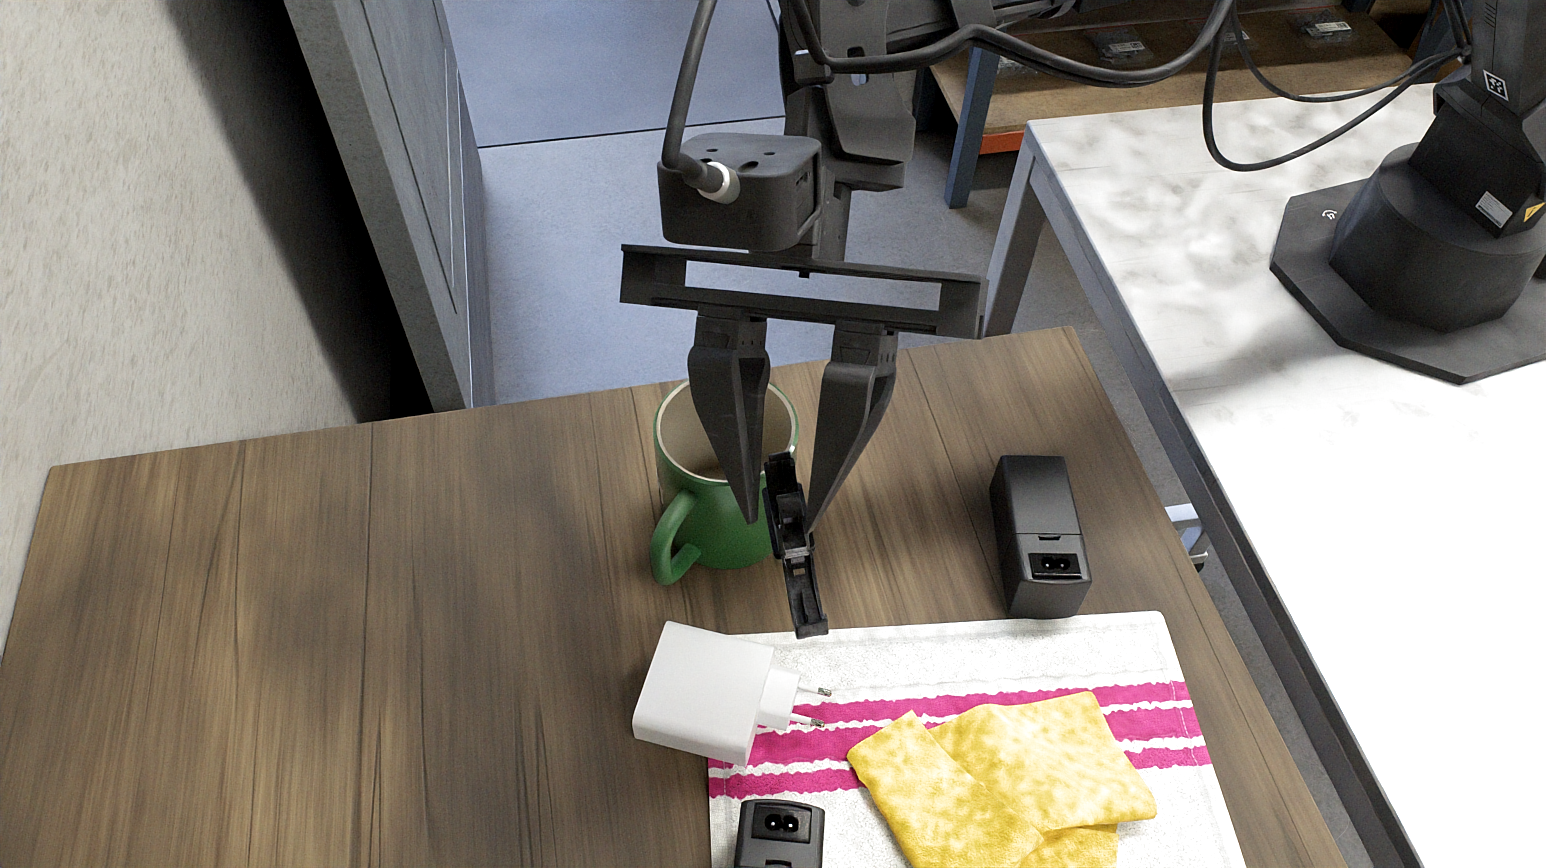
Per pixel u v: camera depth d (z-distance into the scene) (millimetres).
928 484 686
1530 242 728
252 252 1157
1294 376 756
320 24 1017
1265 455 712
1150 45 2281
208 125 1077
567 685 595
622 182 2262
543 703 589
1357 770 594
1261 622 672
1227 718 595
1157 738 584
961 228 2204
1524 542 676
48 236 726
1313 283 802
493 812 552
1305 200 861
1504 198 715
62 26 791
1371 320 780
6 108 696
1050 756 562
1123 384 1957
